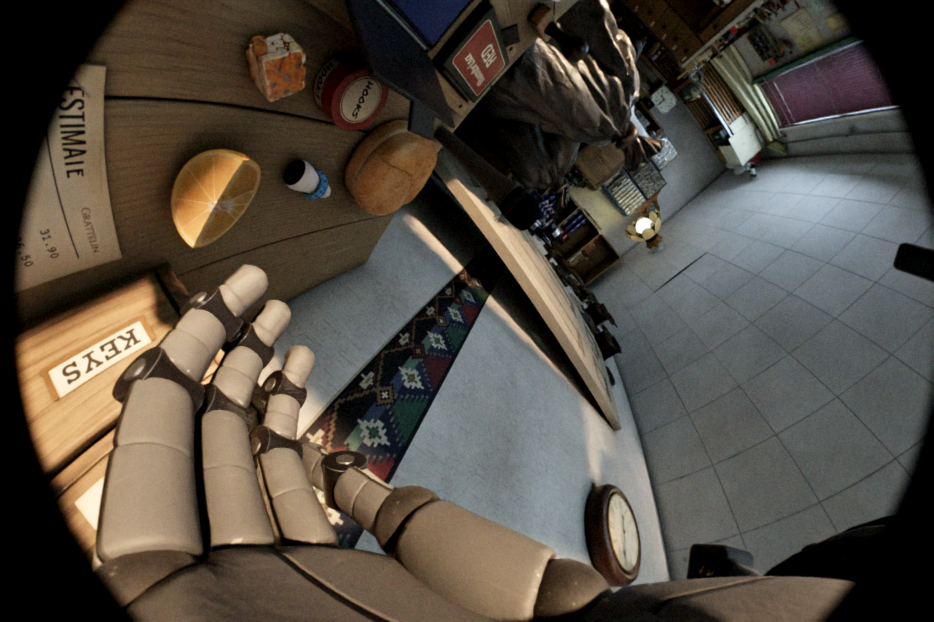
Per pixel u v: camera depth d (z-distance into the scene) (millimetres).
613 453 722
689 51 896
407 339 420
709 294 1272
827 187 667
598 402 800
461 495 296
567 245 2912
